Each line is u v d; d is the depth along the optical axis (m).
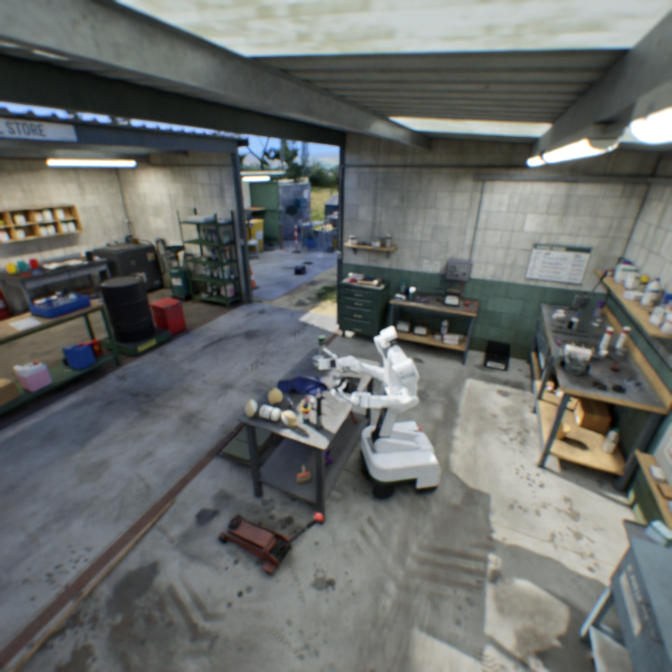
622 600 1.674
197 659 1.965
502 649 2.018
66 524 2.697
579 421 3.471
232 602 2.223
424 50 1.013
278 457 3.053
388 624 2.123
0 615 2.149
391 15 0.786
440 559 2.475
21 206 5.861
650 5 0.643
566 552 2.531
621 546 2.575
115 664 1.942
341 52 1.102
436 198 4.712
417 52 1.085
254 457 2.730
